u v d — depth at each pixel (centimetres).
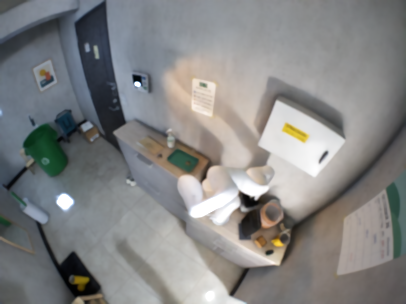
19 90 119.5
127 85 113.9
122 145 132.8
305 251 63.1
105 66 114.7
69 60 163.9
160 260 137.4
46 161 165.0
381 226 20.4
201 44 59.5
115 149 242.3
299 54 38.9
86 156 226.8
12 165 150.1
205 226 99.3
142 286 114.6
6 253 36.2
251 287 91.1
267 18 36.2
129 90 116.8
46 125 169.6
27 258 60.1
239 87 64.4
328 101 42.0
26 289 31.3
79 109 262.8
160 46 71.8
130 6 58.3
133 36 75.4
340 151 48.5
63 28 115.1
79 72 163.0
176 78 81.9
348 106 36.5
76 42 118.4
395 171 21.1
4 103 99.2
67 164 210.7
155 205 182.1
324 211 67.6
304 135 50.2
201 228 108.0
